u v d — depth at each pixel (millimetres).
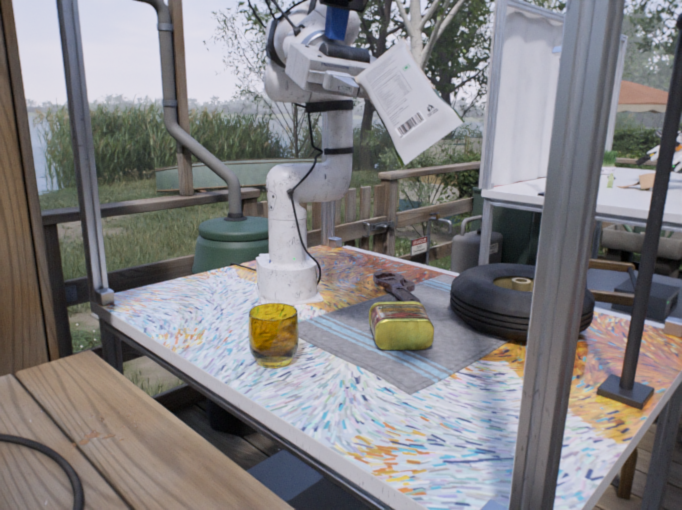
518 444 451
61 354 1800
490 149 2364
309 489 1083
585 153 372
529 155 2744
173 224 7957
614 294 1618
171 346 896
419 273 1319
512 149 2575
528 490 460
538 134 2762
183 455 586
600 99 364
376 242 2962
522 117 2617
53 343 879
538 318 418
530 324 424
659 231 691
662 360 870
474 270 1048
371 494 610
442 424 683
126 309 1057
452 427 677
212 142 14517
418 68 590
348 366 835
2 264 800
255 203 2272
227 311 1054
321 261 1411
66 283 1791
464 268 3292
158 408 677
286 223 1069
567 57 369
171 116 1954
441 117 539
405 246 6892
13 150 782
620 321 1032
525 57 2522
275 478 1489
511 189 2439
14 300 821
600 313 1071
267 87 1022
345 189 1093
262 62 13492
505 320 900
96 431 628
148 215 8764
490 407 724
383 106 589
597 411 718
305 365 836
